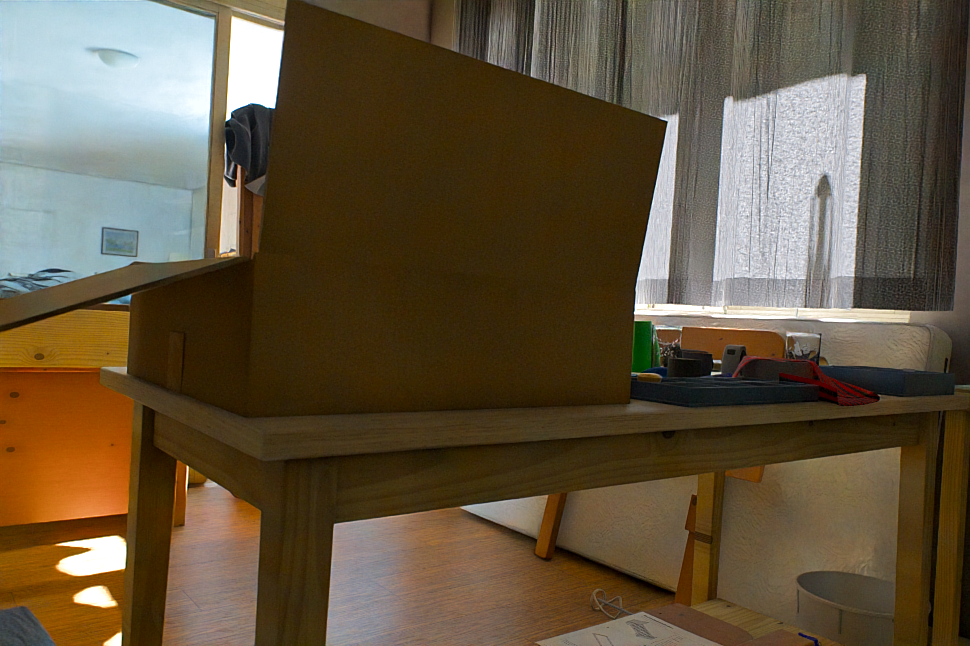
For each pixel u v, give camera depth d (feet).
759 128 7.685
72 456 8.409
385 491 2.230
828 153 7.327
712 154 8.436
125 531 8.834
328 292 2.125
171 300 2.587
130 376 2.913
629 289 2.910
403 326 2.284
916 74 6.708
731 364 4.519
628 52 9.367
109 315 8.252
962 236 6.586
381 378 2.247
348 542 8.893
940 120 6.553
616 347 2.880
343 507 2.146
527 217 2.525
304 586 2.032
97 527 8.928
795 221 7.565
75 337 8.055
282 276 2.039
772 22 7.669
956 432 4.726
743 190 7.750
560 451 2.671
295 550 2.013
